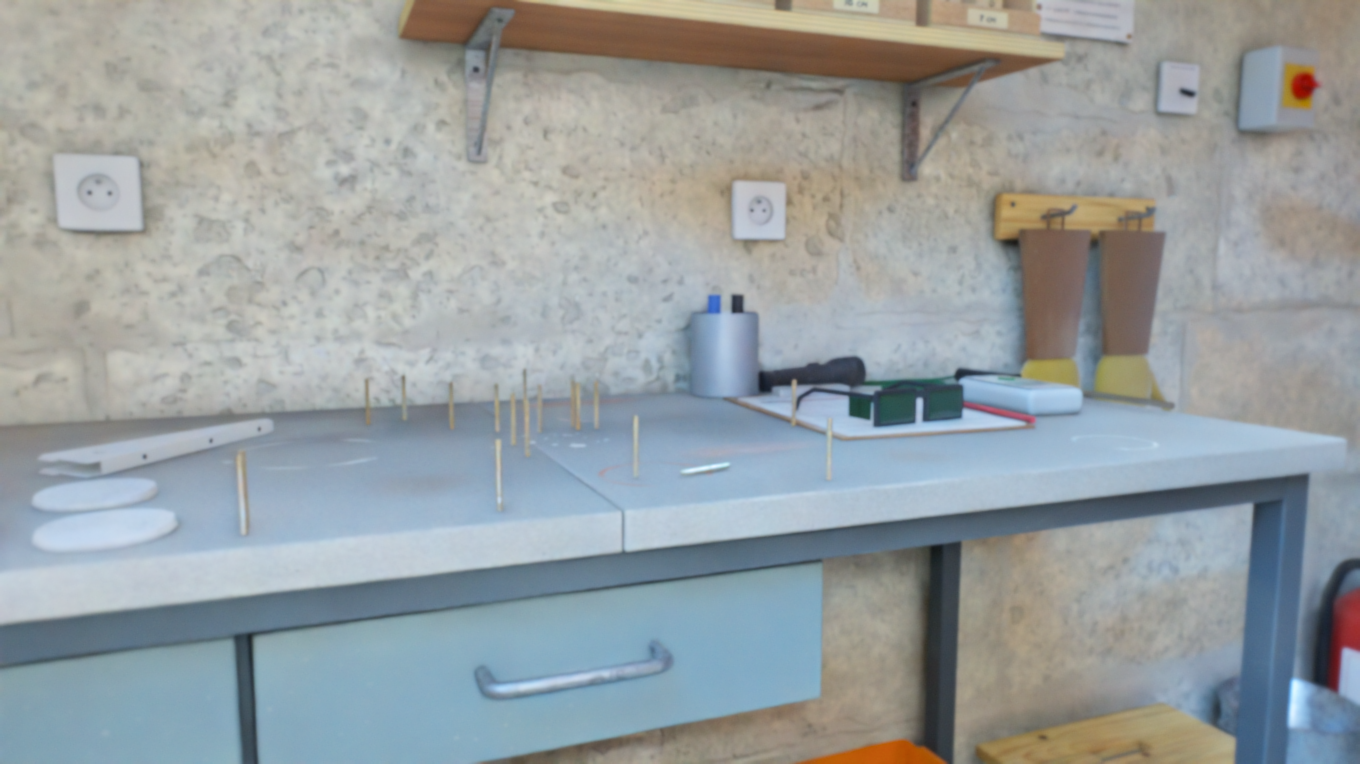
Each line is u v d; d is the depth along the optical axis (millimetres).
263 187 1084
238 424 930
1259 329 1721
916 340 1443
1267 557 948
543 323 1225
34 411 1026
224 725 604
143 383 1062
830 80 1341
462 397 1197
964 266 1462
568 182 1216
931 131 1414
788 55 1203
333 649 624
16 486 722
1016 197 1455
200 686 596
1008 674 1587
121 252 1042
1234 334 1697
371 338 1148
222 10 1051
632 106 1235
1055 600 1605
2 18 980
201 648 594
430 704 653
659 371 1291
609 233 1243
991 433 958
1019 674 1595
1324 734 1561
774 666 753
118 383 1054
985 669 1567
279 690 614
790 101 1320
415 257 1156
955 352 1477
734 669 740
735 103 1288
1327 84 1715
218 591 557
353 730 635
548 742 688
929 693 1486
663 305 1283
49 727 567
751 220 1304
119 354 1052
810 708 1446
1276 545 938
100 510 649
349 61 1103
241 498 582
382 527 605
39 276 1015
